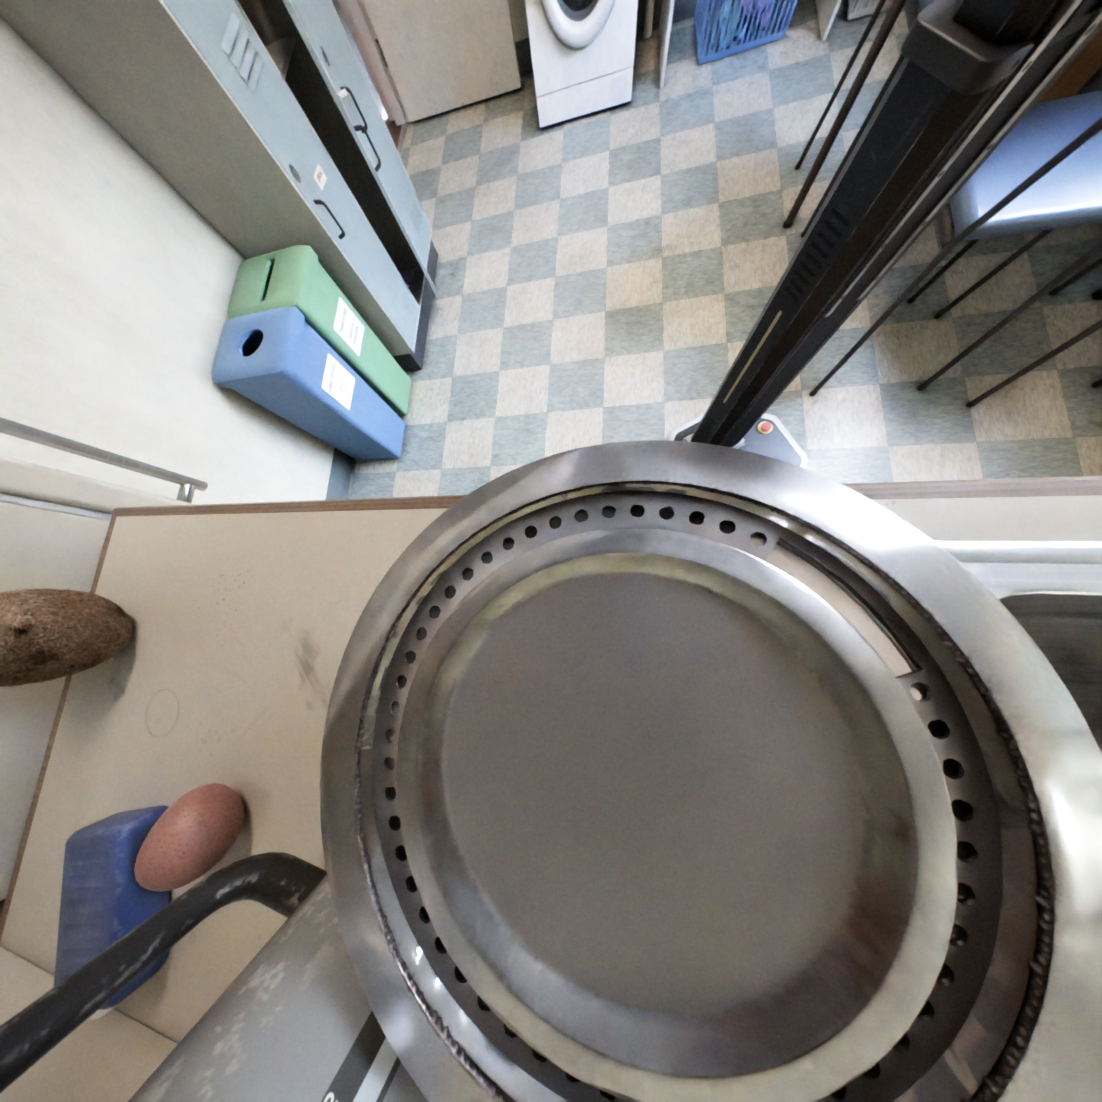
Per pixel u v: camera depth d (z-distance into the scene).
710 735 0.098
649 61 1.495
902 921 0.076
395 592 0.122
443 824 0.108
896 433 0.995
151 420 0.804
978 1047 0.072
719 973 0.087
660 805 0.097
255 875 0.167
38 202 0.628
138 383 0.778
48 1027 0.103
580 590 0.114
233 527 0.313
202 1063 0.098
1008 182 0.609
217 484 0.951
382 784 0.119
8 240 0.597
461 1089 0.089
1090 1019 0.065
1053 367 0.930
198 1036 0.107
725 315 1.189
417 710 0.112
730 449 0.103
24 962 0.277
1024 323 0.966
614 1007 0.090
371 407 1.210
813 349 0.509
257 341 1.010
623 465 0.110
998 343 0.973
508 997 0.091
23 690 0.325
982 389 0.962
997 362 0.965
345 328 1.068
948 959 0.078
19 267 0.610
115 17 0.575
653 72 1.478
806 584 0.102
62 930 0.233
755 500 0.099
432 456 1.375
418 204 1.362
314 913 0.146
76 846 0.245
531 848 0.103
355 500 0.285
